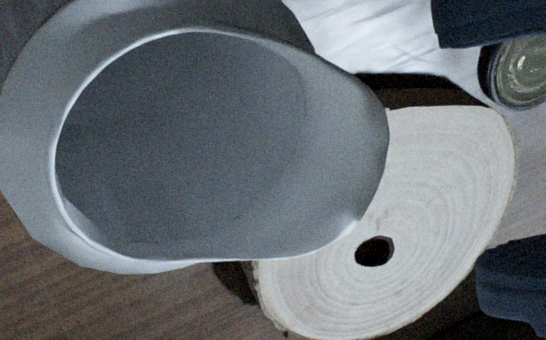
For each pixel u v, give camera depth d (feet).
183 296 0.977
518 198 1.178
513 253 0.555
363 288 1.031
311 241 0.556
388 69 0.936
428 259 1.061
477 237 1.084
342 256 0.981
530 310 0.492
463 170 0.999
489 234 1.093
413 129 0.922
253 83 0.659
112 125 0.761
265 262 0.926
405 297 1.081
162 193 0.663
